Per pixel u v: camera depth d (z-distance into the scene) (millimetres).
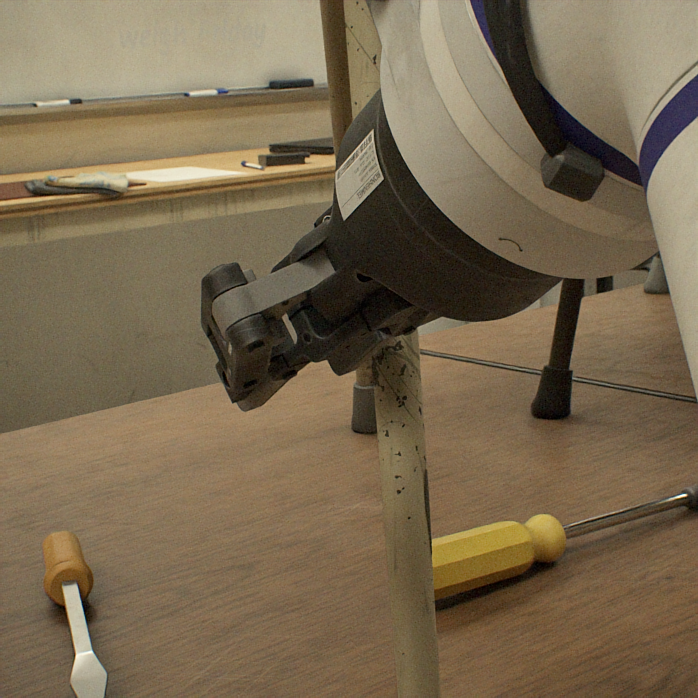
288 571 832
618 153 324
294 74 4073
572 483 971
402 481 556
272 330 440
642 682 675
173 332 3903
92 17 3617
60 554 806
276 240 4111
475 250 388
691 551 838
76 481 1019
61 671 711
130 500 972
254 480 1005
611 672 686
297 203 3380
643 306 1566
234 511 941
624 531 876
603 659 701
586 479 979
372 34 556
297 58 4074
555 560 833
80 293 3694
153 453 1081
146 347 3849
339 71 1030
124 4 3675
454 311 416
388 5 367
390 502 558
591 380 1255
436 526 898
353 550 862
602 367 1295
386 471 559
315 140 3884
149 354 3858
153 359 3868
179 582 822
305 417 1166
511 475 994
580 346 1383
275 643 734
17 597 809
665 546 848
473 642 726
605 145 323
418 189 385
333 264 428
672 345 1372
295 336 4197
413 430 557
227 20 3897
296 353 477
